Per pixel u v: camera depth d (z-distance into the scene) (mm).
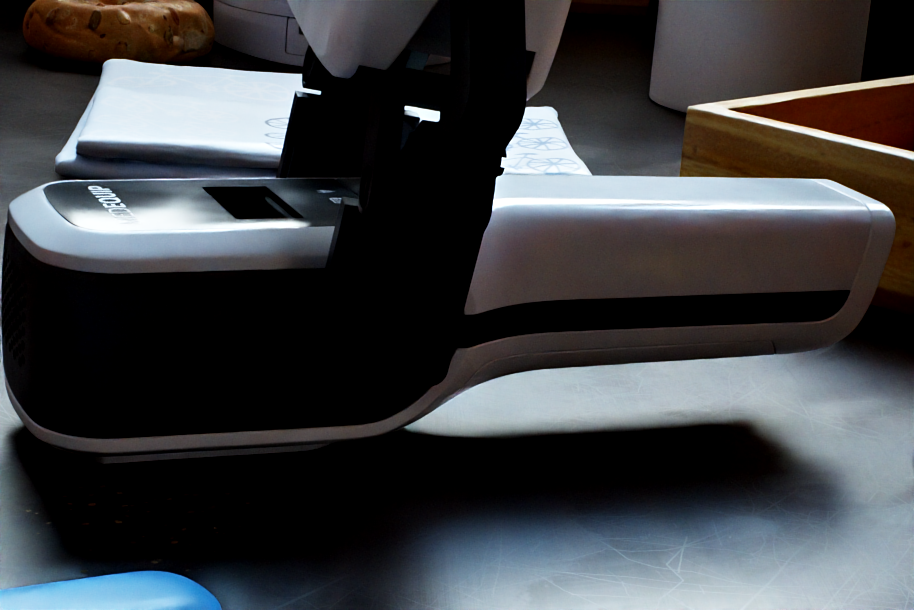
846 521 481
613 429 530
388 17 429
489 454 505
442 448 506
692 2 948
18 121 830
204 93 858
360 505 467
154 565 426
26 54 974
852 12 947
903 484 507
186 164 732
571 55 1096
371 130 450
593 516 471
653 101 984
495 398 546
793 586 442
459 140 418
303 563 433
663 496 487
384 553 442
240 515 456
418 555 442
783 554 459
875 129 754
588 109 951
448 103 422
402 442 508
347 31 432
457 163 425
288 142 527
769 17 933
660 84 974
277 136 766
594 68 1062
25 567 421
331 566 433
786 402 562
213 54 1013
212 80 880
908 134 772
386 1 428
